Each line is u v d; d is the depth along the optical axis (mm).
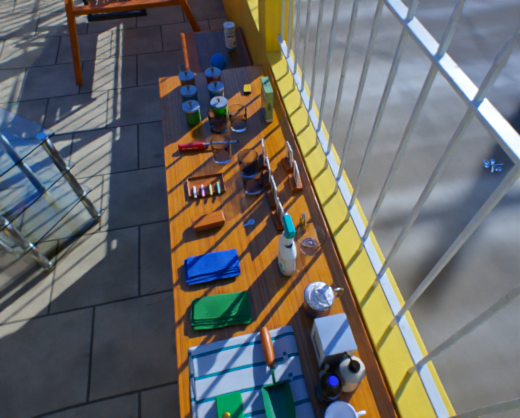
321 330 1015
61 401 1822
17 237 1916
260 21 2049
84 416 1782
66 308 2094
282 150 1622
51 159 1950
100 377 1880
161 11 4044
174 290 1243
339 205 1442
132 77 3354
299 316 1185
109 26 3872
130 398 1823
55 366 1915
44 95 3214
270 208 1437
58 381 1874
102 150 2819
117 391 1842
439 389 1060
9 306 2107
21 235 1941
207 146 1626
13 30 3811
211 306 1180
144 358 1931
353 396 1051
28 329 2029
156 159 2760
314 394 1055
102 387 1853
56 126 2982
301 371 1077
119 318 2056
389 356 1113
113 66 3455
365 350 1123
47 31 3816
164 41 3695
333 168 1433
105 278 2198
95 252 2302
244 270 1281
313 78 1509
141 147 2835
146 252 2297
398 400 1044
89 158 2772
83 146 2846
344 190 1368
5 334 2017
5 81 3328
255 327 1166
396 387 1063
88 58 3536
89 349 1961
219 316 1162
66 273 2221
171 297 2122
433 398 964
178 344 1140
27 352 1959
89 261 2266
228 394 1024
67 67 3453
